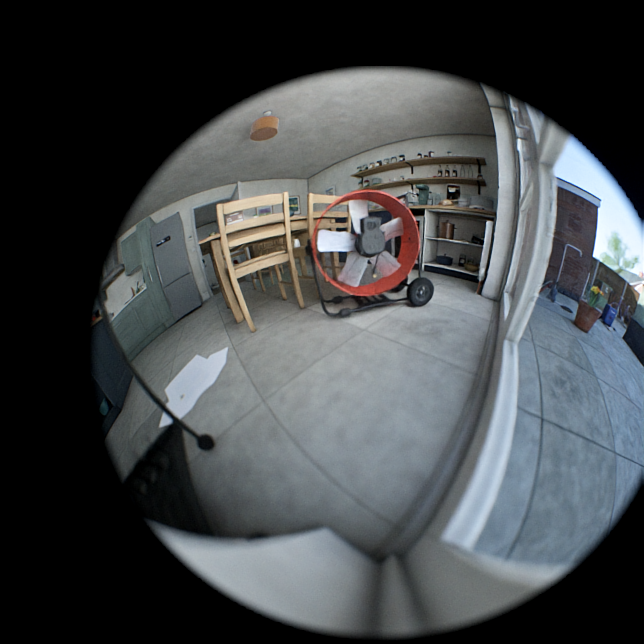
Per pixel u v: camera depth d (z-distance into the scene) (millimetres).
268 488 293
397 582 73
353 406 525
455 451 389
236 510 209
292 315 1080
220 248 694
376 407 522
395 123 757
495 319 1001
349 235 784
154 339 1112
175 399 441
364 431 456
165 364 655
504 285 1169
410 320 969
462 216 1638
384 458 392
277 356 727
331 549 149
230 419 441
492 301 1298
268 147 774
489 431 300
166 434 183
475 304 1207
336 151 1472
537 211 263
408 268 1031
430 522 238
